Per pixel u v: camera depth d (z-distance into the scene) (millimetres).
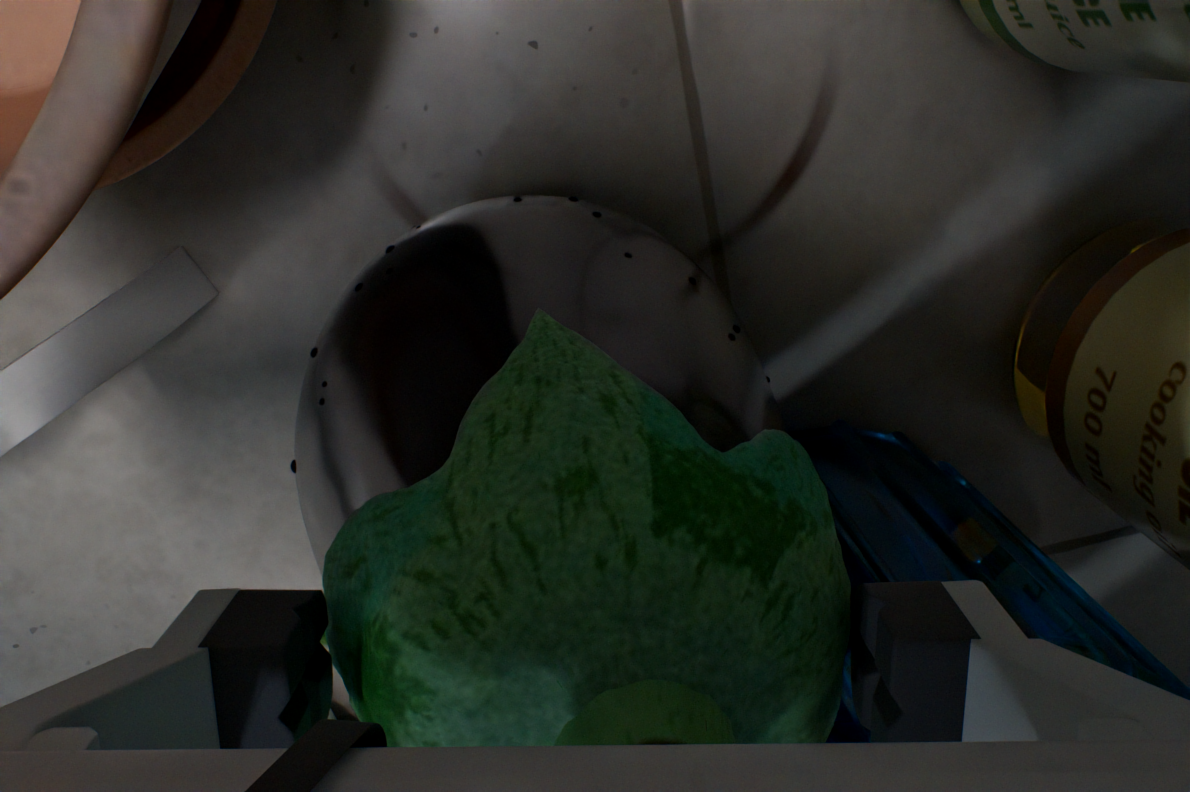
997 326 265
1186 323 206
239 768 79
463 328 149
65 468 251
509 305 151
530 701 113
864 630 127
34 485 251
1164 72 182
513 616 113
